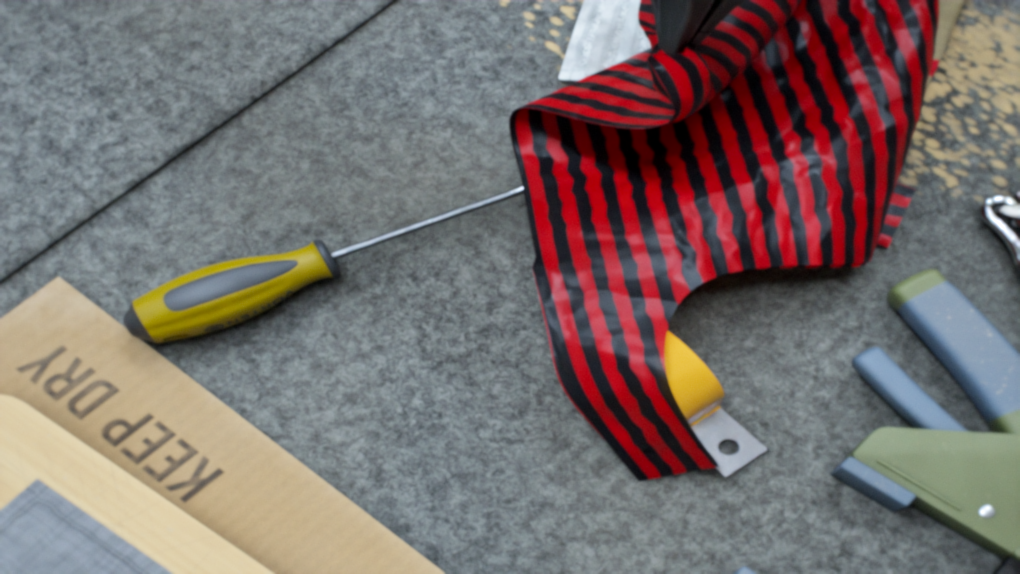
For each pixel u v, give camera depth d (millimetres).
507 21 913
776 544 807
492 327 852
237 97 898
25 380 847
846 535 807
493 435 832
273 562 809
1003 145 876
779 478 818
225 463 828
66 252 876
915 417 803
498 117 893
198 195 884
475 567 809
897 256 856
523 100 896
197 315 826
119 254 874
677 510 815
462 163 884
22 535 806
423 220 852
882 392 812
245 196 883
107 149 890
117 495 812
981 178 870
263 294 832
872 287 851
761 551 806
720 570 804
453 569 809
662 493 818
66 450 821
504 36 910
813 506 813
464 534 815
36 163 889
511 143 887
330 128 895
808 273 855
